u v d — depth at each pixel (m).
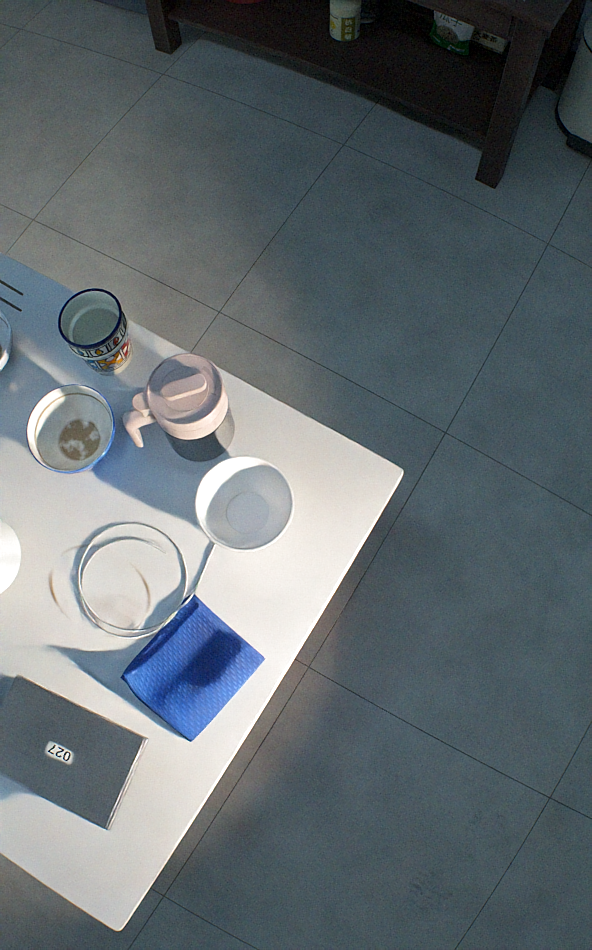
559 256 1.934
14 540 0.987
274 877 1.540
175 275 1.932
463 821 1.566
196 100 2.097
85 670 0.959
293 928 1.506
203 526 0.951
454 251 1.939
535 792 1.578
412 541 1.738
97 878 0.884
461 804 1.577
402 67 1.926
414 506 1.760
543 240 1.947
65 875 0.885
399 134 2.048
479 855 1.543
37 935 1.497
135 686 0.932
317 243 1.950
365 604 1.702
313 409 1.827
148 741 0.934
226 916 1.515
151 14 2.007
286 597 0.982
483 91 1.900
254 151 2.037
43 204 2.008
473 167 2.014
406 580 1.715
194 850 1.559
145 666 0.950
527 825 1.558
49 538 1.007
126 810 0.910
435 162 2.019
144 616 0.978
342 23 1.888
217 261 1.940
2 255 1.129
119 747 0.880
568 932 1.481
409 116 2.067
